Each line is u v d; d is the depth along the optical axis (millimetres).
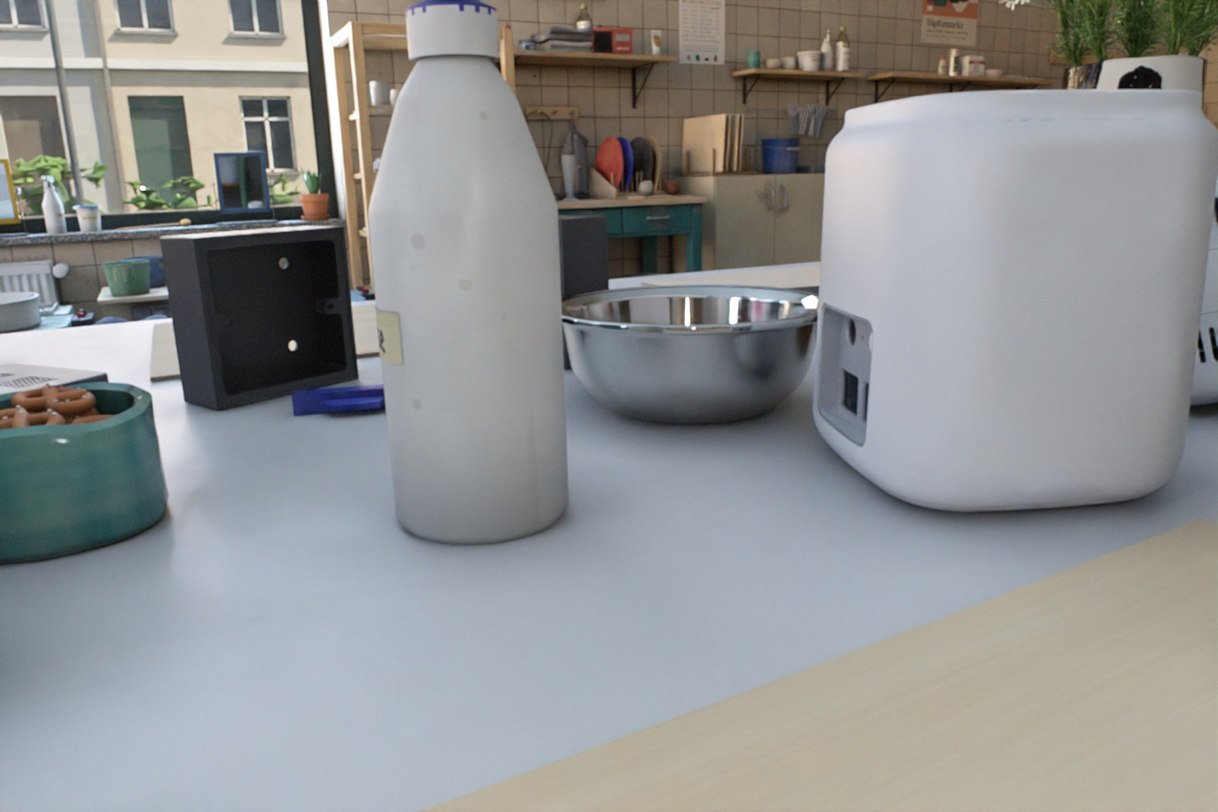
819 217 4902
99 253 3726
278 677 248
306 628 275
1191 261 317
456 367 314
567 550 328
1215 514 342
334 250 596
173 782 204
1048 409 322
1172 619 257
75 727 226
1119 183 304
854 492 378
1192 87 632
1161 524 335
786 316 555
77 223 3807
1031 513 350
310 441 476
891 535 333
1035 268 309
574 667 249
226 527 358
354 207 4097
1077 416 324
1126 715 213
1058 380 319
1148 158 303
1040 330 315
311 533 350
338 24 3964
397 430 333
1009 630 254
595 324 455
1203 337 456
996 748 202
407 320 315
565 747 214
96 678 249
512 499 332
